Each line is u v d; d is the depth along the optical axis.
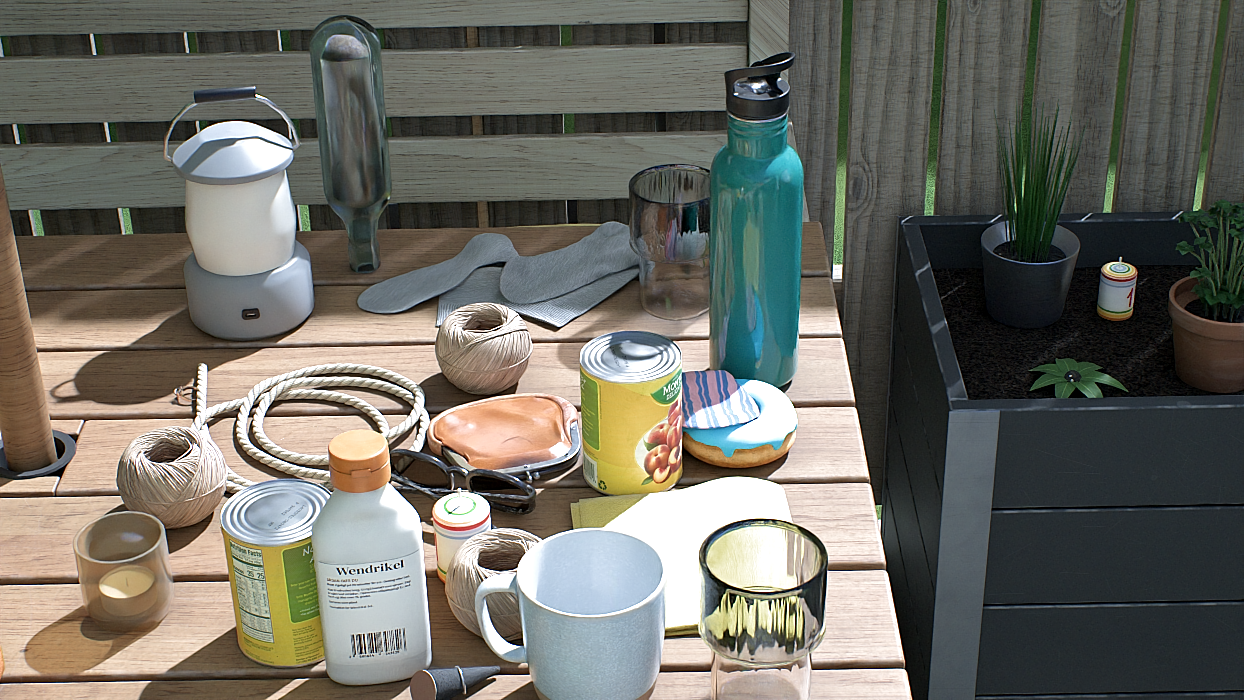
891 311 2.523
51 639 1.389
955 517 2.120
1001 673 2.229
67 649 1.380
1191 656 2.217
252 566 1.318
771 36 2.258
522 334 1.639
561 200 2.444
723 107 2.299
